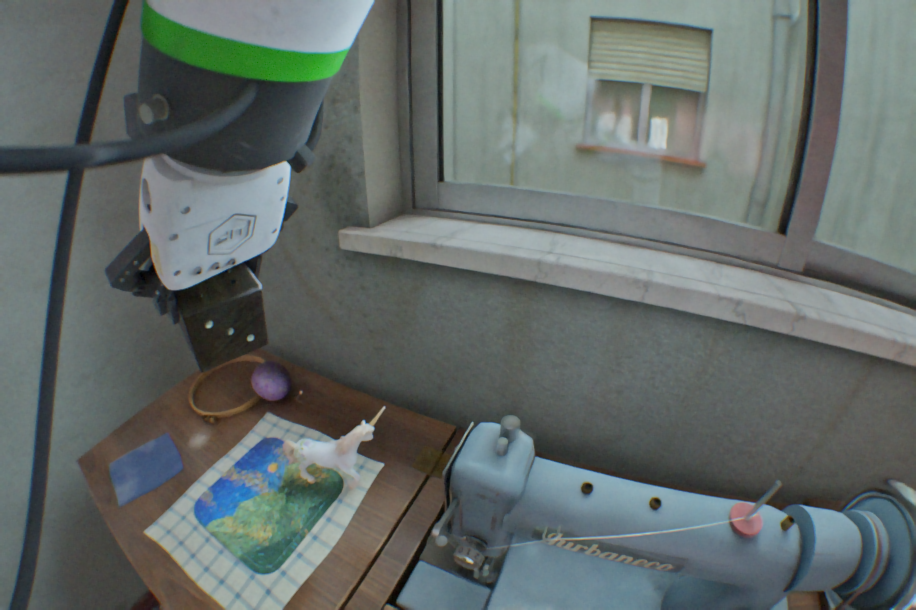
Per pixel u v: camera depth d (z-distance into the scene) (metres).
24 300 0.374
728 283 0.332
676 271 0.357
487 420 0.574
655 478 0.486
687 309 0.330
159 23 0.074
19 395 0.365
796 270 0.351
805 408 0.330
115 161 0.061
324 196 0.500
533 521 0.210
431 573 0.317
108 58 0.073
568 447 0.529
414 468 0.451
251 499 0.379
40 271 0.403
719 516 0.178
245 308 0.258
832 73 0.225
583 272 0.364
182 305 0.217
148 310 0.675
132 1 0.392
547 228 0.478
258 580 0.288
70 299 0.479
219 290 0.241
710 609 0.195
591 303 0.407
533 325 0.454
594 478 0.223
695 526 0.177
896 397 0.252
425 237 0.444
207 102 0.104
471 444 0.238
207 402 0.534
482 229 0.477
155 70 0.089
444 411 0.609
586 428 0.496
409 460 0.464
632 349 0.410
